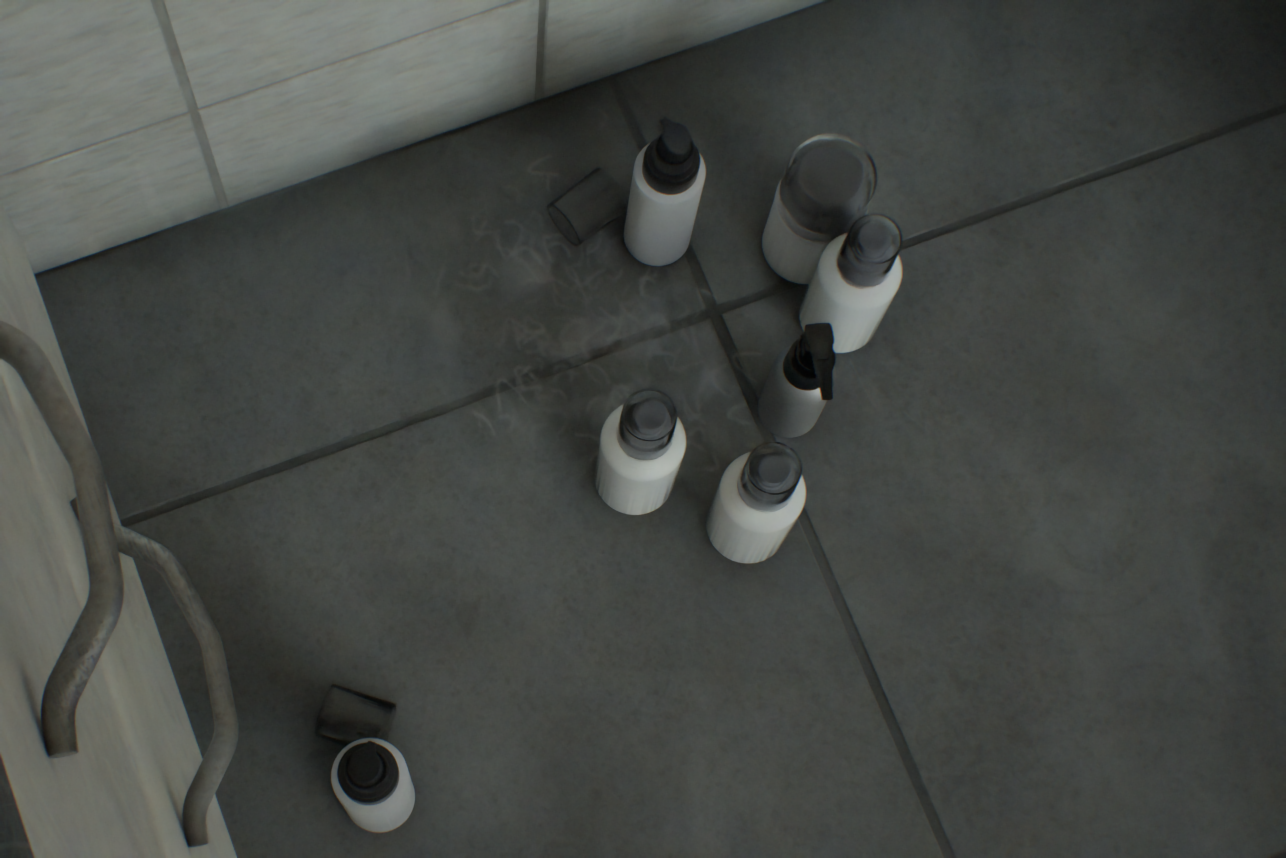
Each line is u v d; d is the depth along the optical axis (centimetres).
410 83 123.2
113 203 123.8
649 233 124.3
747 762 121.8
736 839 120.8
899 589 124.3
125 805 72.3
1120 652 123.4
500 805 121.3
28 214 121.2
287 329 128.4
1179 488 125.8
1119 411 127.0
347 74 119.2
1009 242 129.7
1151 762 121.8
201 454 126.4
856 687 122.9
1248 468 126.1
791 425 123.8
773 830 120.9
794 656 123.3
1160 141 131.3
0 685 56.2
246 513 125.5
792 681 123.0
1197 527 125.2
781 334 128.2
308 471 126.2
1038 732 122.2
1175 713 122.5
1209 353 127.9
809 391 119.0
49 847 54.6
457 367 127.7
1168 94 132.1
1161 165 130.9
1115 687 122.9
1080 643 123.5
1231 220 130.0
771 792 121.4
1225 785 121.5
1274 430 126.7
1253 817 121.0
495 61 124.5
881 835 120.8
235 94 116.5
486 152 131.2
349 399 127.2
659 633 123.7
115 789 71.3
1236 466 126.2
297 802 121.3
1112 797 121.3
